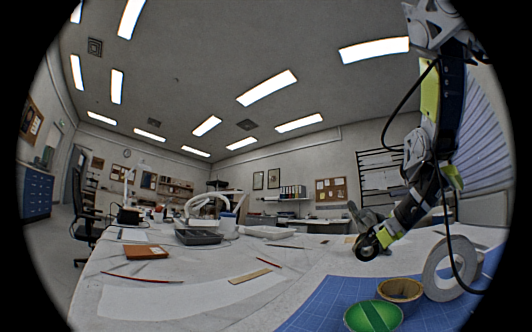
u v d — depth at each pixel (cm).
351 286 25.1
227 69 181.4
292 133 376.2
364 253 22.2
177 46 122.8
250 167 482.4
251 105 271.6
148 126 315.5
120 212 58.7
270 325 15.4
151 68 144.9
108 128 274.7
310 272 39.3
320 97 234.5
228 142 441.0
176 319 12.2
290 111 285.8
